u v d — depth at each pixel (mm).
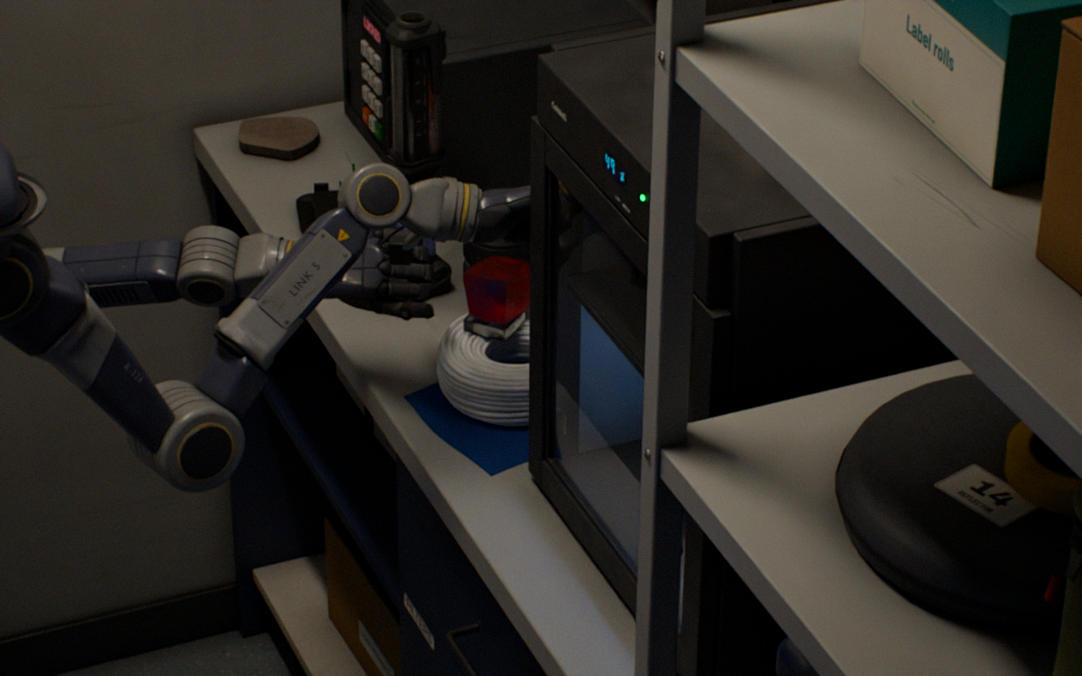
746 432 2272
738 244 2340
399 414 3005
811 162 1911
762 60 2041
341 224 2745
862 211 1855
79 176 3541
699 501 2201
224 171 3457
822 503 2190
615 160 2498
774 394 2438
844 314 2423
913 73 1957
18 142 3483
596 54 2626
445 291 3215
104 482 3794
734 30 2083
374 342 3127
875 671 2015
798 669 2349
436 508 2914
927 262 1799
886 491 2124
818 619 2066
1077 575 1855
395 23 3035
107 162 3547
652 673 2379
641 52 2630
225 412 2717
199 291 2962
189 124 3566
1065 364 1698
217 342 2760
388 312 2945
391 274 2929
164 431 2692
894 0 1963
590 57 2620
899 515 2098
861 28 2088
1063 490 2084
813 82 2012
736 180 2423
